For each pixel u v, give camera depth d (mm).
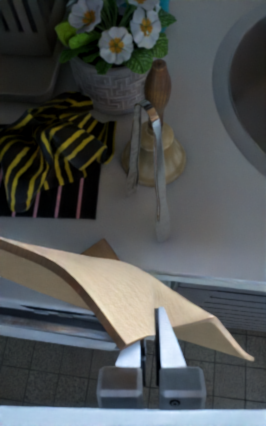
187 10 549
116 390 117
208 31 529
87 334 628
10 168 393
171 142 395
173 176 429
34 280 276
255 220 409
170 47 520
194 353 1185
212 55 510
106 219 419
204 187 429
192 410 110
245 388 1137
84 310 435
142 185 434
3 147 404
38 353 1211
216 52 512
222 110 470
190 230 409
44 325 592
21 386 1172
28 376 1185
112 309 123
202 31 530
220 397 1131
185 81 494
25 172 395
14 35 483
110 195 431
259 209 414
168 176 427
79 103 418
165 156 405
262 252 394
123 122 472
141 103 237
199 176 435
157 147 255
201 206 419
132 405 119
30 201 400
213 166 439
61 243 411
